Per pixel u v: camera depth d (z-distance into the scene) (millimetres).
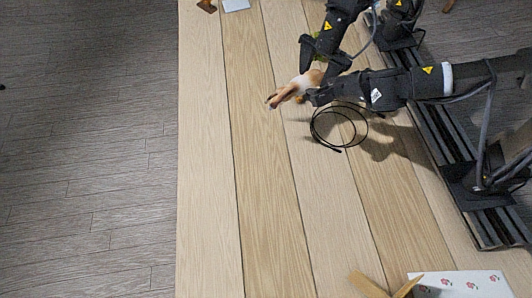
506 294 766
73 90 2157
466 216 825
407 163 944
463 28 2258
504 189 813
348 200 894
